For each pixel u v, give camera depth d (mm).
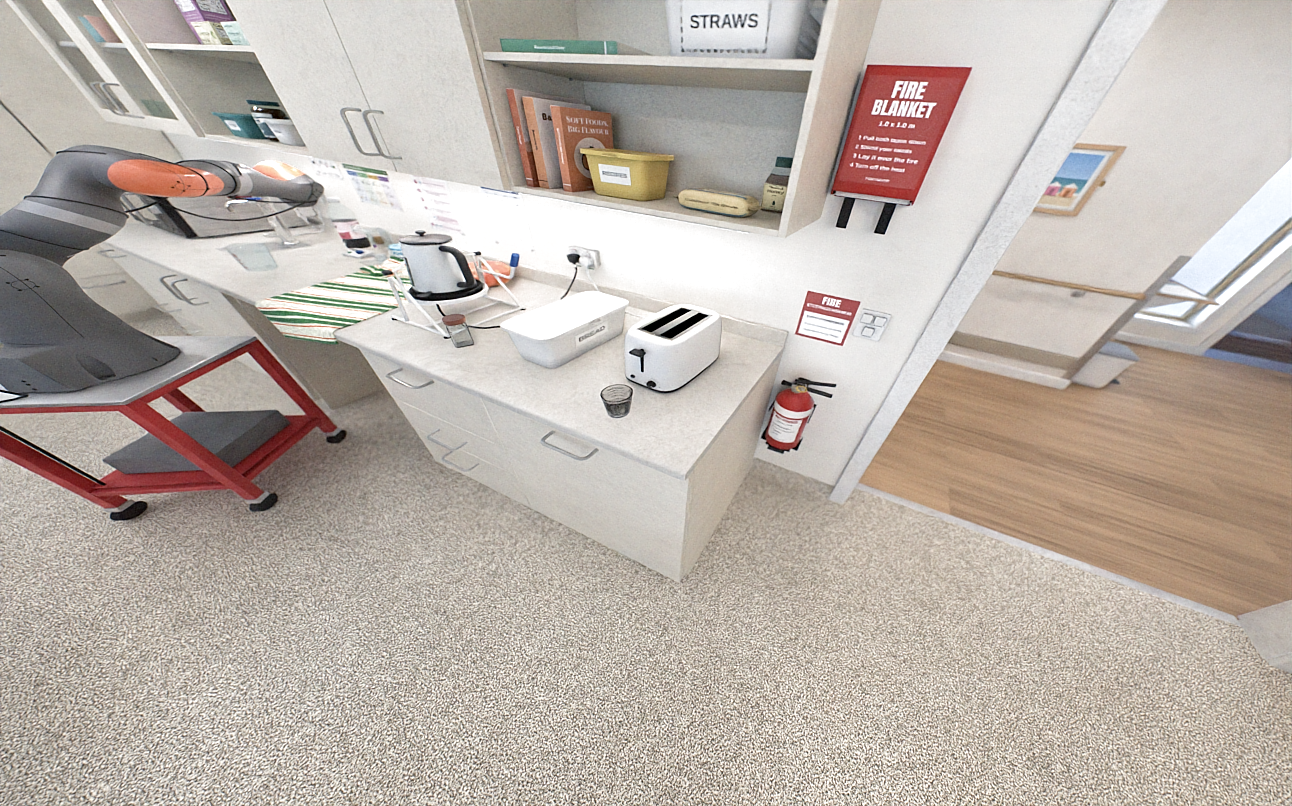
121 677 924
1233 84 1551
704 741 911
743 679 1021
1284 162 1612
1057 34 628
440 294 1099
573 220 1279
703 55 636
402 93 860
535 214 1334
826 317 1101
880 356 1106
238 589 1108
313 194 1401
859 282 1005
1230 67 1530
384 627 1057
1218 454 2039
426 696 940
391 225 1733
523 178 927
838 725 956
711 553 1322
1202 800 893
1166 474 1868
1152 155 1753
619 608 1147
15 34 1691
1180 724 1014
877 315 1028
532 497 1248
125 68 1577
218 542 1218
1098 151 1809
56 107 1827
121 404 965
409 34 765
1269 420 2381
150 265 1520
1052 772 914
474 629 1070
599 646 1059
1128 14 578
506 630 1074
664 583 1221
